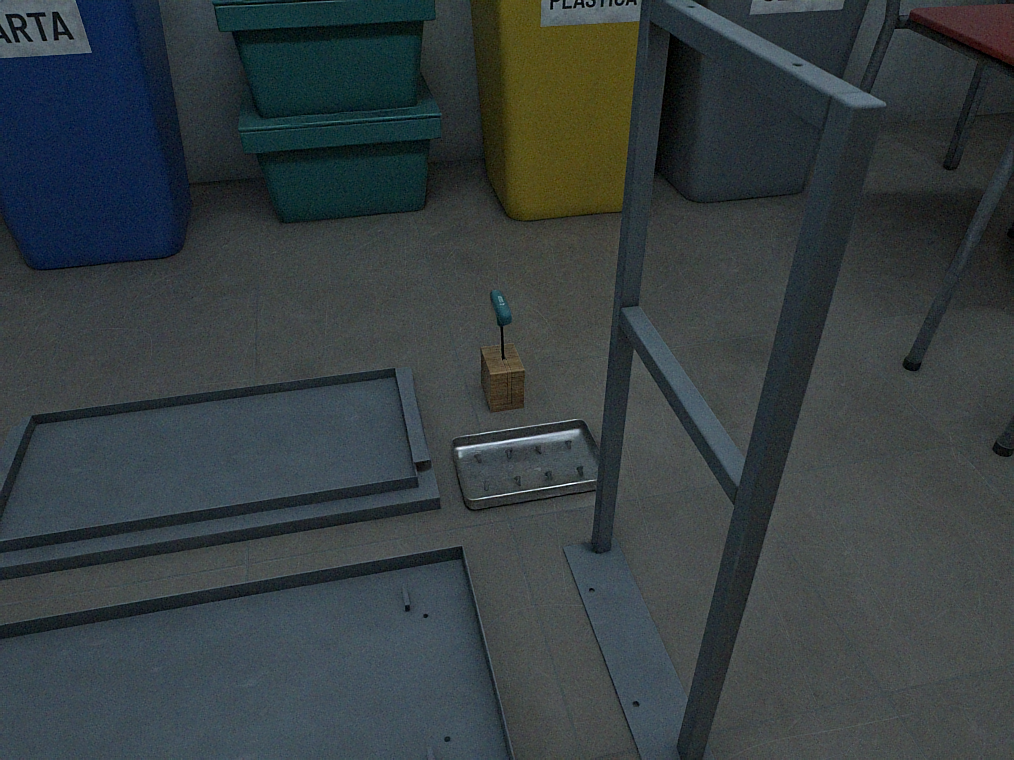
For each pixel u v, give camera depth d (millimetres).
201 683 841
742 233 1704
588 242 1673
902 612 927
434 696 828
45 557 967
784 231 1712
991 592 950
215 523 1011
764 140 1751
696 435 640
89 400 1249
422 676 847
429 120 1641
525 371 1308
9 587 959
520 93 1563
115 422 1168
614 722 820
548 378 1292
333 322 1427
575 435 1176
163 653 870
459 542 1014
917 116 2261
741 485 574
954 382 1281
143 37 1412
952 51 2166
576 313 1450
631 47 1552
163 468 1090
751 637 901
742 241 1675
